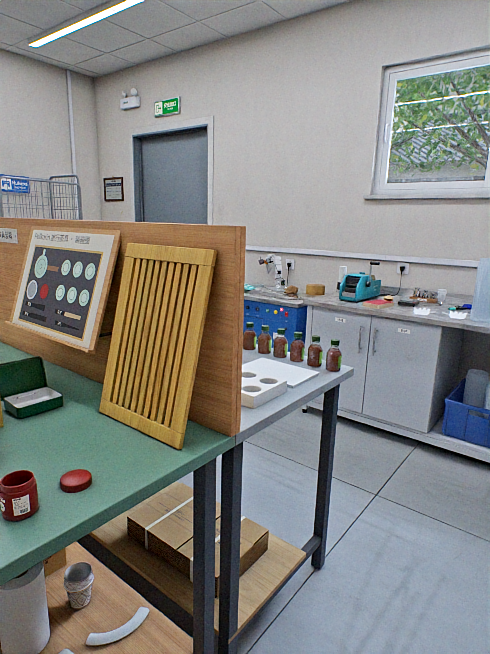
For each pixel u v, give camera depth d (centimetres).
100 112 484.4
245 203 383.2
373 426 284.0
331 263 341.8
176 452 91.1
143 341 100.9
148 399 98.5
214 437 97.9
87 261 116.4
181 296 94.7
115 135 475.3
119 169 480.9
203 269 91.2
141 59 421.5
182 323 93.9
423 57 277.8
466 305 273.6
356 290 275.1
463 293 286.7
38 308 127.5
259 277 387.4
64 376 132.7
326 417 150.8
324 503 157.6
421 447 258.6
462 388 275.3
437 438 247.4
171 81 412.3
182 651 114.9
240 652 131.7
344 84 311.8
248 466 232.7
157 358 97.8
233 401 96.6
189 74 397.5
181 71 402.7
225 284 91.4
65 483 76.6
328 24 311.6
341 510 199.0
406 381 252.0
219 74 377.1
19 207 441.3
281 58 338.6
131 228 107.2
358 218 322.2
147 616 124.8
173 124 418.4
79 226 120.9
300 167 344.3
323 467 155.2
